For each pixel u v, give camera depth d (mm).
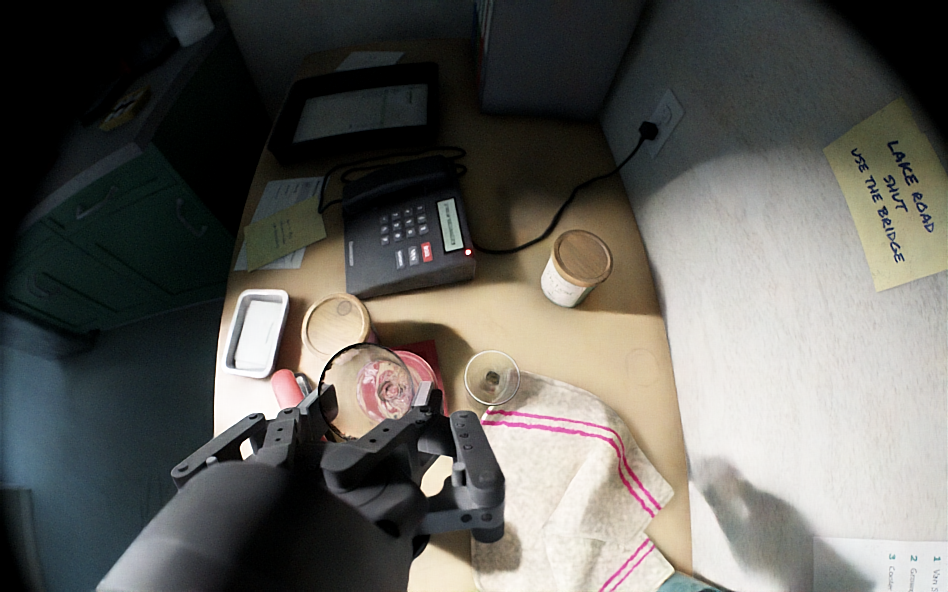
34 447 822
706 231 400
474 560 434
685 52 310
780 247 285
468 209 523
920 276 133
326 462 102
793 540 290
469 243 447
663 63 364
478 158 545
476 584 422
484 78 480
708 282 418
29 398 847
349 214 468
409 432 135
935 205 101
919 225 122
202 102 460
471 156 544
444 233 449
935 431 135
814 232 236
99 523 883
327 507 70
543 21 361
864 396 209
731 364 396
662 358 524
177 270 798
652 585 445
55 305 617
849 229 195
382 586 70
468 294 498
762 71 214
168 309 1084
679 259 473
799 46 153
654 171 482
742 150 294
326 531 65
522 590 435
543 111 570
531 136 572
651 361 520
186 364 1085
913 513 150
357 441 120
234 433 129
